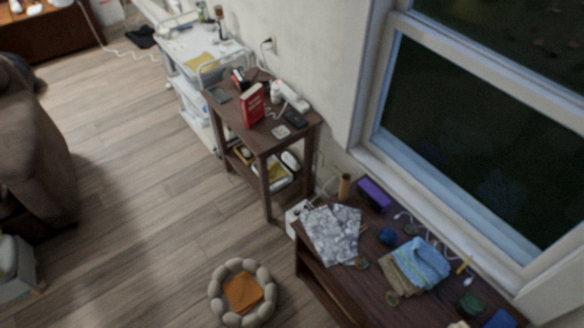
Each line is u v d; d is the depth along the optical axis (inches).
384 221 60.74
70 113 113.65
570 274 41.42
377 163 67.77
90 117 112.34
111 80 124.13
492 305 51.66
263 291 74.17
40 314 74.33
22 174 67.79
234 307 72.50
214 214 89.36
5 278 66.93
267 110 72.84
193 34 89.67
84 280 78.88
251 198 92.27
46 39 125.76
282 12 65.72
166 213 89.68
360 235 59.14
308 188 89.04
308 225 60.30
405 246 55.48
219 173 97.54
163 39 88.44
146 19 150.12
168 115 112.42
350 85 58.49
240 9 78.81
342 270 55.37
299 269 76.45
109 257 82.30
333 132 70.25
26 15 118.41
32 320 73.59
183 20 115.06
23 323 73.23
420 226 59.89
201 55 83.08
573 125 36.89
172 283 78.30
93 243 84.60
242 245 83.92
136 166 99.45
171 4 115.26
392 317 50.82
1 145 69.91
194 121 106.09
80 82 123.68
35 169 69.72
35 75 119.55
